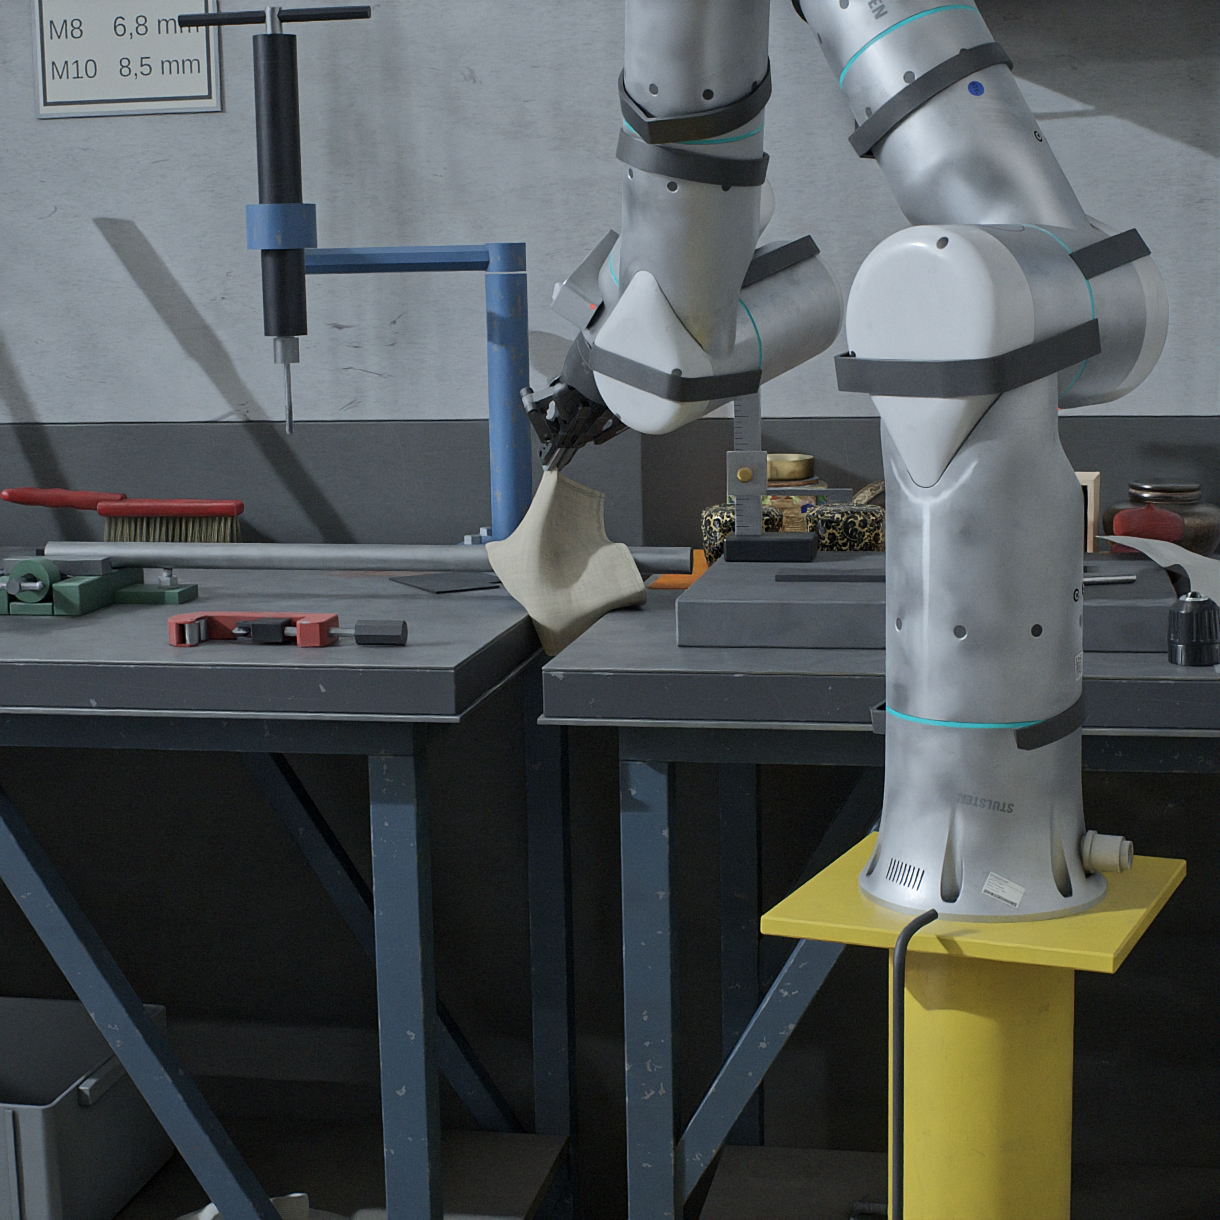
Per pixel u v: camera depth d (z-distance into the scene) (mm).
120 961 2633
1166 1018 2409
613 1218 2566
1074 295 1352
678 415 1684
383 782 1827
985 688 1360
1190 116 2260
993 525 1345
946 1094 1410
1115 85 2270
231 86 2443
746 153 1613
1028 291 1321
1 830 1904
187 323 2495
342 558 2070
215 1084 2634
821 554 2051
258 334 2481
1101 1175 2305
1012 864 1372
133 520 2471
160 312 2499
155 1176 2352
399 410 2465
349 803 2547
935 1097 1415
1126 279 1396
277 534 2513
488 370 2338
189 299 2490
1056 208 1410
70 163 2492
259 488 2509
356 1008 2585
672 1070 1819
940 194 1424
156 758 2584
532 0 2367
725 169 1604
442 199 2419
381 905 1844
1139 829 2383
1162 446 2317
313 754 2546
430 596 2112
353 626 1947
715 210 1622
